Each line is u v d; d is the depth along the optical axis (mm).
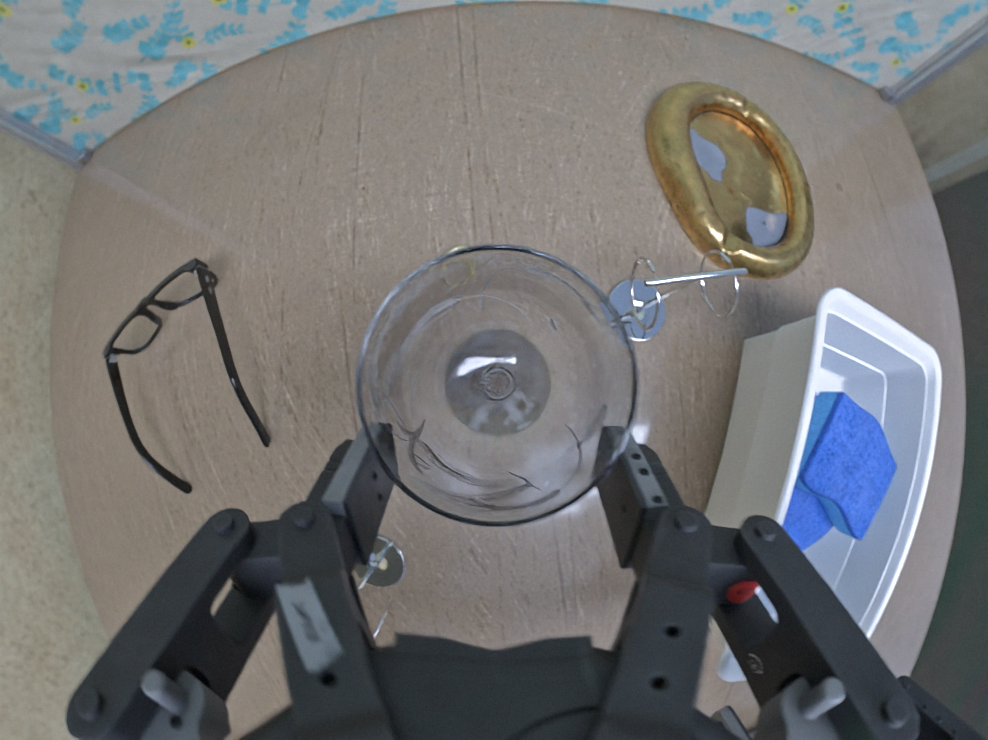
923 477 155
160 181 258
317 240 258
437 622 254
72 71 140
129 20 133
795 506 201
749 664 53
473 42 261
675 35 263
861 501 173
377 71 260
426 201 258
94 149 258
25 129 151
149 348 256
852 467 174
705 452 257
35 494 227
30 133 158
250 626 60
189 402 255
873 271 260
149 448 254
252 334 256
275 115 259
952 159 588
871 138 264
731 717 104
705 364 257
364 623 61
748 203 256
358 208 258
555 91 261
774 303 259
